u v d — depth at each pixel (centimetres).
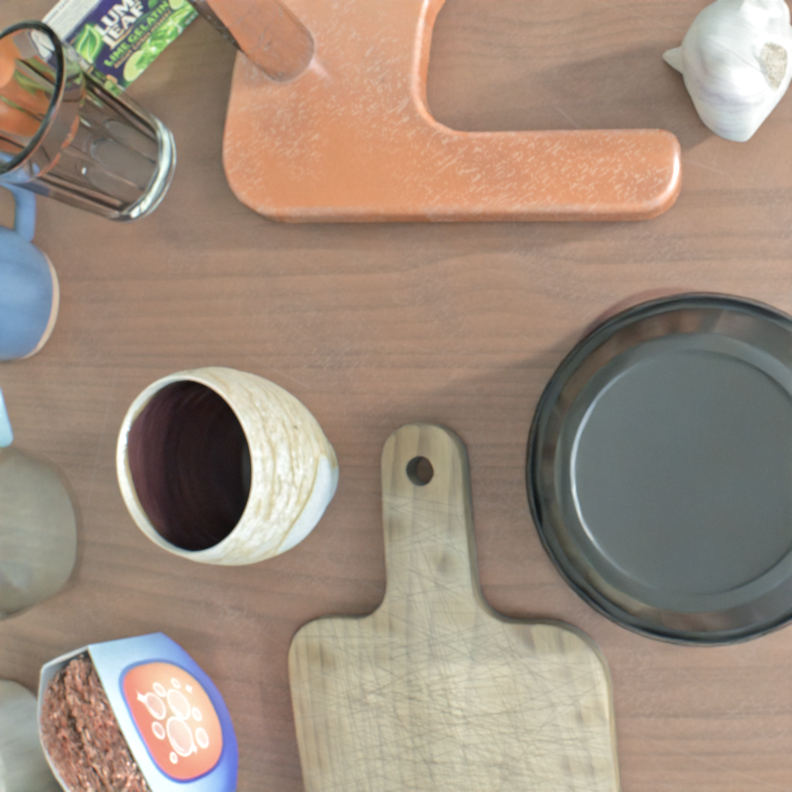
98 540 42.2
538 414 42.7
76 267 45.6
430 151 43.9
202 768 35.5
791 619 40.4
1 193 46.8
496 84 47.2
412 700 39.1
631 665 40.9
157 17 45.8
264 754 39.7
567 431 34.3
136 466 33.8
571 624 41.4
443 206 43.4
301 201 43.6
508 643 39.7
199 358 44.4
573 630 40.2
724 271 44.9
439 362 44.2
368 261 45.3
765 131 46.3
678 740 40.1
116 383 44.1
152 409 34.7
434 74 47.4
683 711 40.4
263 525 33.1
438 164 43.8
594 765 38.4
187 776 34.1
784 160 46.0
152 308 45.0
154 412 35.0
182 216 46.1
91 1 41.3
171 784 32.6
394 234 45.6
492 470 43.0
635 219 44.4
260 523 32.9
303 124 44.4
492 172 43.6
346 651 39.6
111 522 42.4
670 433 34.4
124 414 43.7
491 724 38.8
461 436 43.4
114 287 45.3
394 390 43.9
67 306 45.1
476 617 40.0
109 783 30.3
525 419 43.5
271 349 44.4
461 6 48.2
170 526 34.6
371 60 45.1
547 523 41.6
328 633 39.8
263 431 33.5
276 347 44.4
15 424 43.6
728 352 34.9
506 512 42.6
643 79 47.0
